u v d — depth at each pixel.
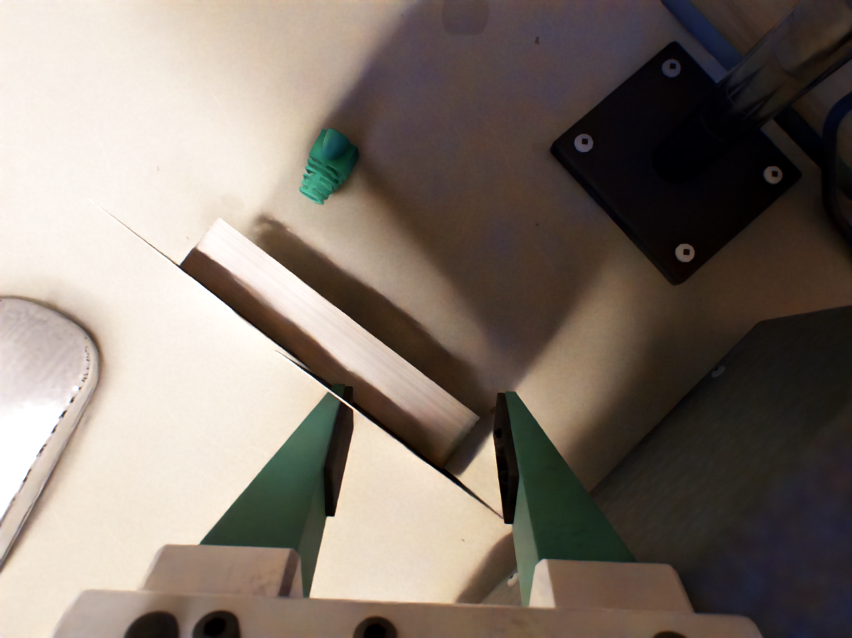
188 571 0.094
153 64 0.234
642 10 0.237
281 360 0.222
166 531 0.216
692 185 0.222
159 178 0.229
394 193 0.229
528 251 0.227
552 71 0.234
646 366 0.223
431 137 0.231
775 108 0.159
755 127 0.171
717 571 0.124
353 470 0.219
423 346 0.223
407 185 0.229
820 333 0.167
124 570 0.215
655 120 0.224
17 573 0.214
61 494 0.217
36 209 0.228
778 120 0.256
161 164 0.230
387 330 0.224
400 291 0.225
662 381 0.222
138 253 0.226
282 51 0.234
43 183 0.229
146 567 0.215
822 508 0.125
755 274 0.227
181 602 0.078
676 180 0.218
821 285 0.226
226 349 0.223
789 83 0.147
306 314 0.160
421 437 0.157
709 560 0.125
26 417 0.201
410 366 0.159
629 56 0.235
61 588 0.214
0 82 0.233
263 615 0.077
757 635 0.077
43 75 0.233
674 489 0.160
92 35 0.235
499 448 0.136
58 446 0.210
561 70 0.234
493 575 0.215
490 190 0.229
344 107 0.232
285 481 0.118
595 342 0.224
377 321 0.224
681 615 0.080
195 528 0.216
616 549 0.105
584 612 0.079
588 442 0.220
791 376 0.160
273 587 0.092
